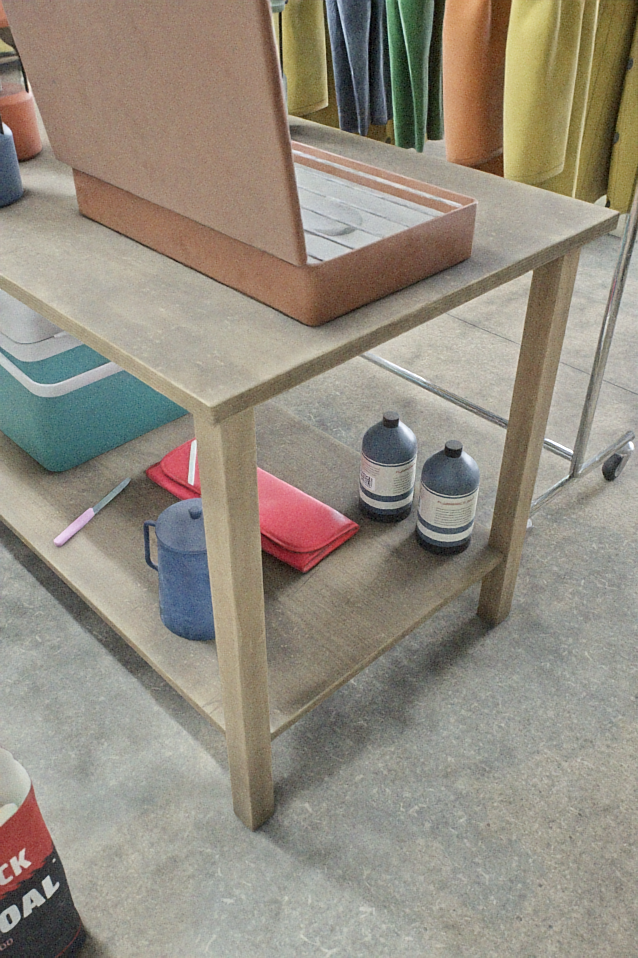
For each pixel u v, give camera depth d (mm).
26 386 1529
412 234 933
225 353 852
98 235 1093
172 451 1687
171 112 845
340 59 1514
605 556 1765
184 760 1383
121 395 1705
